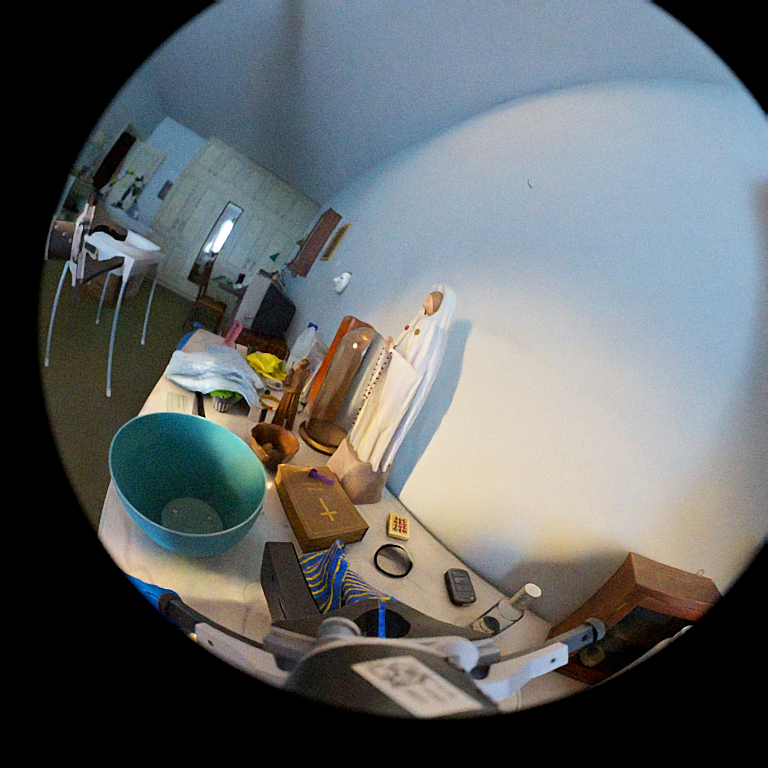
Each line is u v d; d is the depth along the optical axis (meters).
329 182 2.832
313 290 1.426
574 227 0.423
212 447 0.189
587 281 0.370
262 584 0.096
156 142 1.199
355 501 0.340
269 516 0.208
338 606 0.096
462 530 0.322
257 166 2.663
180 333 1.581
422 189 0.987
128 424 0.082
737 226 0.157
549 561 0.211
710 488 0.111
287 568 0.098
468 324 0.511
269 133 1.852
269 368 0.680
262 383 0.586
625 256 0.330
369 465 0.363
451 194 0.796
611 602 0.079
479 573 0.257
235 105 1.265
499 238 0.553
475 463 0.373
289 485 0.260
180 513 0.104
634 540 0.153
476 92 0.965
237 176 2.487
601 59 0.395
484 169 0.736
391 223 1.024
